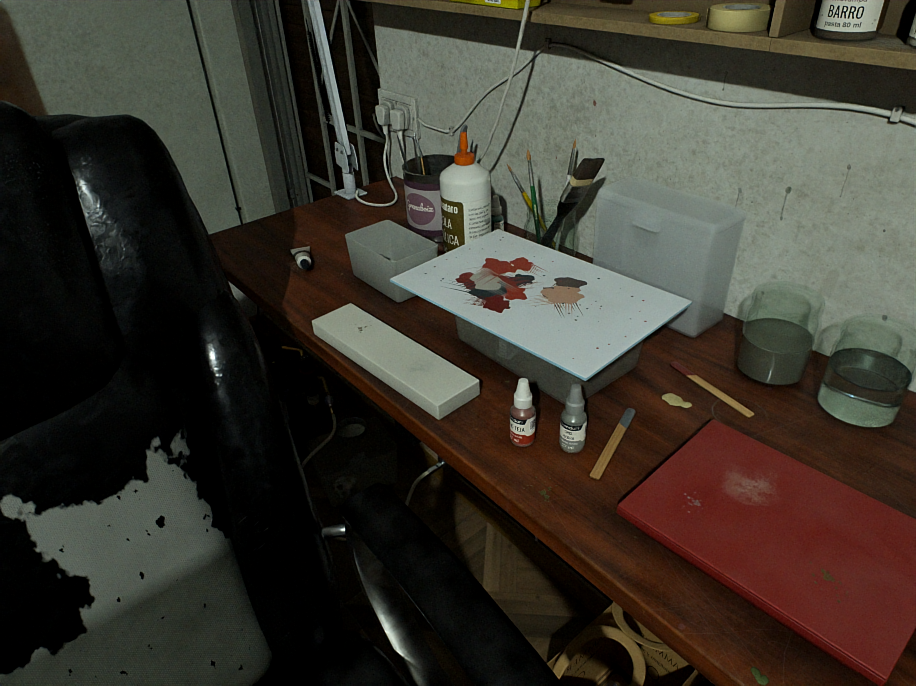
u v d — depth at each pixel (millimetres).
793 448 644
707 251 841
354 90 1719
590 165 811
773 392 716
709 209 815
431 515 1629
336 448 1845
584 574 558
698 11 724
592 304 719
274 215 1187
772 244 769
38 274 595
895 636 452
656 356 780
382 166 1798
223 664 751
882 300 699
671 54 774
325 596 783
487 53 1004
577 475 626
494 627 648
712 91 753
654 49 788
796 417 681
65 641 652
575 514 587
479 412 709
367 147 1821
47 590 639
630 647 1014
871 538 520
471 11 885
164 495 691
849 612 468
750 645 479
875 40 578
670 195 851
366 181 1860
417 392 710
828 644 452
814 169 700
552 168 993
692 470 588
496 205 1019
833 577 492
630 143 867
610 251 968
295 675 858
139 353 680
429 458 1722
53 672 650
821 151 687
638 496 566
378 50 1215
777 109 705
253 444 714
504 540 1557
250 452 713
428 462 1737
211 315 698
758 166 746
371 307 903
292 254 1051
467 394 717
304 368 1749
